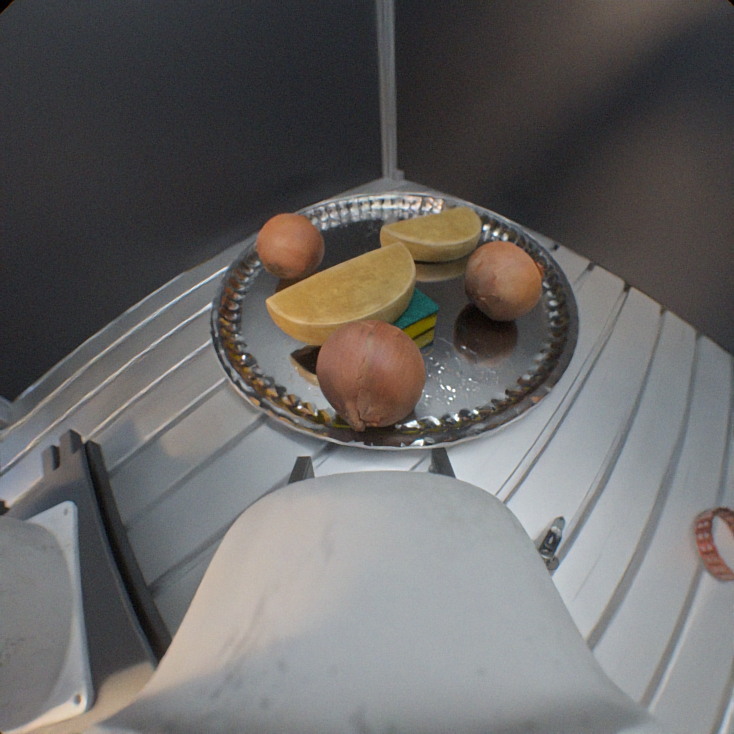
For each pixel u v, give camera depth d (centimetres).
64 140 17.5
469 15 22.6
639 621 12.4
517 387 23.4
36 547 10.6
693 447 18.5
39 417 24.1
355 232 38.4
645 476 17.9
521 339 26.4
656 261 26.5
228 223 37.0
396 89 36.9
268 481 20.3
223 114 26.7
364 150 43.9
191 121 24.9
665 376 22.9
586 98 21.5
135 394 25.3
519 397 21.6
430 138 39.7
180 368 27.6
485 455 20.5
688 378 22.5
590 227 31.0
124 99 18.9
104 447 22.0
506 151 32.8
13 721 6.0
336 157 41.5
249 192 36.2
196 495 19.6
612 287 30.6
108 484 19.6
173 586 15.7
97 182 22.1
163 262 33.5
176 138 25.1
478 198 41.4
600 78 19.2
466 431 19.5
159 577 16.0
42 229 20.4
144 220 28.4
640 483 17.7
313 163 39.7
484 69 26.6
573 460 19.5
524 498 18.4
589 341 25.9
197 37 19.2
